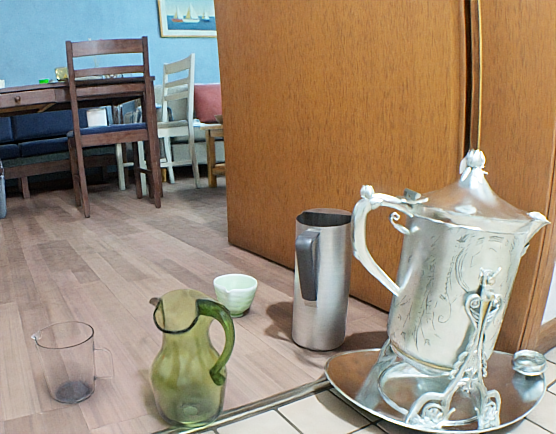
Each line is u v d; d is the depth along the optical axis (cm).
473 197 45.2
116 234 184.2
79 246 171.0
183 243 160.0
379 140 80.8
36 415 68.8
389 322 57.7
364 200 52.2
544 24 44.0
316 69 93.0
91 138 218.2
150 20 371.6
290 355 78.0
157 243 163.5
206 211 213.3
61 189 363.9
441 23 59.8
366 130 83.5
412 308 51.9
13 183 382.6
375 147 82.3
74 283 129.3
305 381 69.5
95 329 97.9
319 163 100.3
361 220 53.0
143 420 65.2
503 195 57.9
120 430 63.4
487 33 53.0
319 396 65.1
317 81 93.8
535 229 46.1
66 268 144.6
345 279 72.9
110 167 403.7
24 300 119.9
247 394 68.4
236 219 144.8
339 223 76.8
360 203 52.4
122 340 91.4
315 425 58.8
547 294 57.3
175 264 137.1
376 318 87.2
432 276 48.5
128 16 365.2
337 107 89.9
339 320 75.2
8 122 353.2
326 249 70.8
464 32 58.3
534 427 48.2
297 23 94.4
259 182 127.2
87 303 113.2
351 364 66.2
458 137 65.4
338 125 91.1
